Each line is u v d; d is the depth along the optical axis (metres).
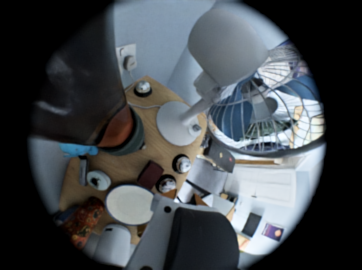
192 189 1.249
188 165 0.223
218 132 1.013
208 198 0.359
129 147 0.111
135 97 0.236
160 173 0.183
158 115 0.250
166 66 0.385
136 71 0.219
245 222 0.568
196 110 0.182
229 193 1.544
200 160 1.460
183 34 0.173
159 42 0.156
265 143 0.552
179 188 0.246
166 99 0.295
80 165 0.098
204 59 0.060
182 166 0.225
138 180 0.154
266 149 0.505
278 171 0.603
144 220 0.146
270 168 0.840
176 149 0.273
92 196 0.100
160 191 0.203
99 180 0.115
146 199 0.182
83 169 0.102
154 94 0.274
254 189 0.930
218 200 0.949
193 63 0.408
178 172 0.248
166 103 0.274
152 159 0.228
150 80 0.278
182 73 0.530
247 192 1.044
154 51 0.190
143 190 0.179
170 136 0.252
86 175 0.109
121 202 0.142
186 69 0.480
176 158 0.256
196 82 0.113
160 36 0.128
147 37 0.104
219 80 0.079
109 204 0.116
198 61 0.073
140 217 0.149
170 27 0.102
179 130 0.259
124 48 0.089
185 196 1.154
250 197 0.890
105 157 0.160
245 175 1.379
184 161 0.233
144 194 0.180
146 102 0.253
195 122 0.293
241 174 1.507
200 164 1.442
